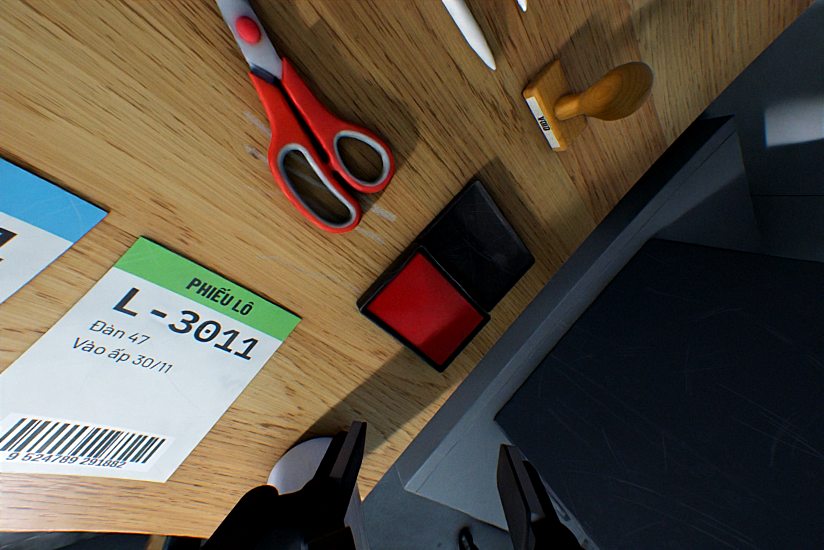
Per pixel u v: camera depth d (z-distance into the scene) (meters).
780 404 0.257
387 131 0.212
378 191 0.222
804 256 0.574
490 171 0.252
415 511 1.489
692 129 0.416
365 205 0.221
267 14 0.171
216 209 0.187
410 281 0.238
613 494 0.281
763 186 0.514
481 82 0.227
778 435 0.249
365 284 0.239
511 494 0.128
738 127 0.468
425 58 0.208
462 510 0.426
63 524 0.211
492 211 0.261
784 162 0.472
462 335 0.275
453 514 1.611
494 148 0.247
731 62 0.318
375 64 0.197
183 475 0.230
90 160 0.163
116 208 0.171
